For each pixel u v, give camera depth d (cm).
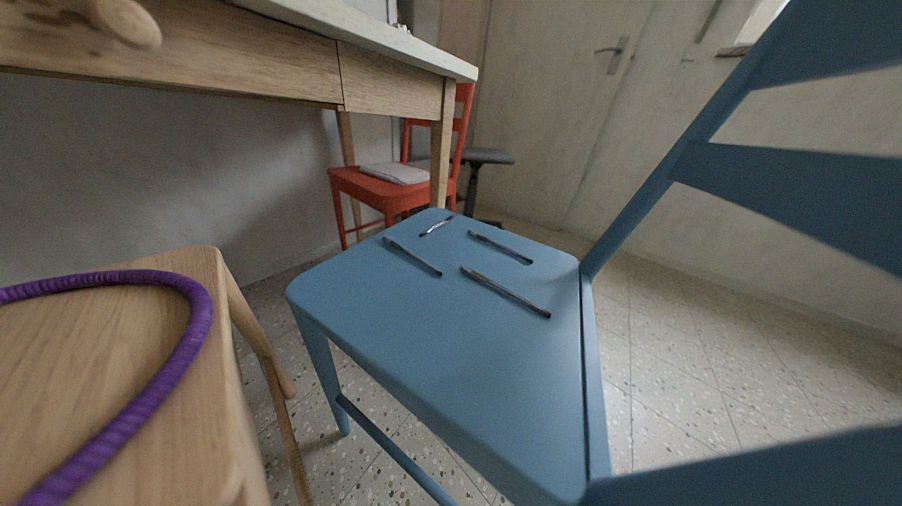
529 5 126.5
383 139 111.7
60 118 46.9
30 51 15.7
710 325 92.2
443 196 63.4
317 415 52.5
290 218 90.8
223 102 64.3
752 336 89.0
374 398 56.7
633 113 121.6
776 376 74.0
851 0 16.0
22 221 47.8
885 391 73.1
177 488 12.4
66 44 16.5
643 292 107.7
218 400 16.2
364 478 44.3
